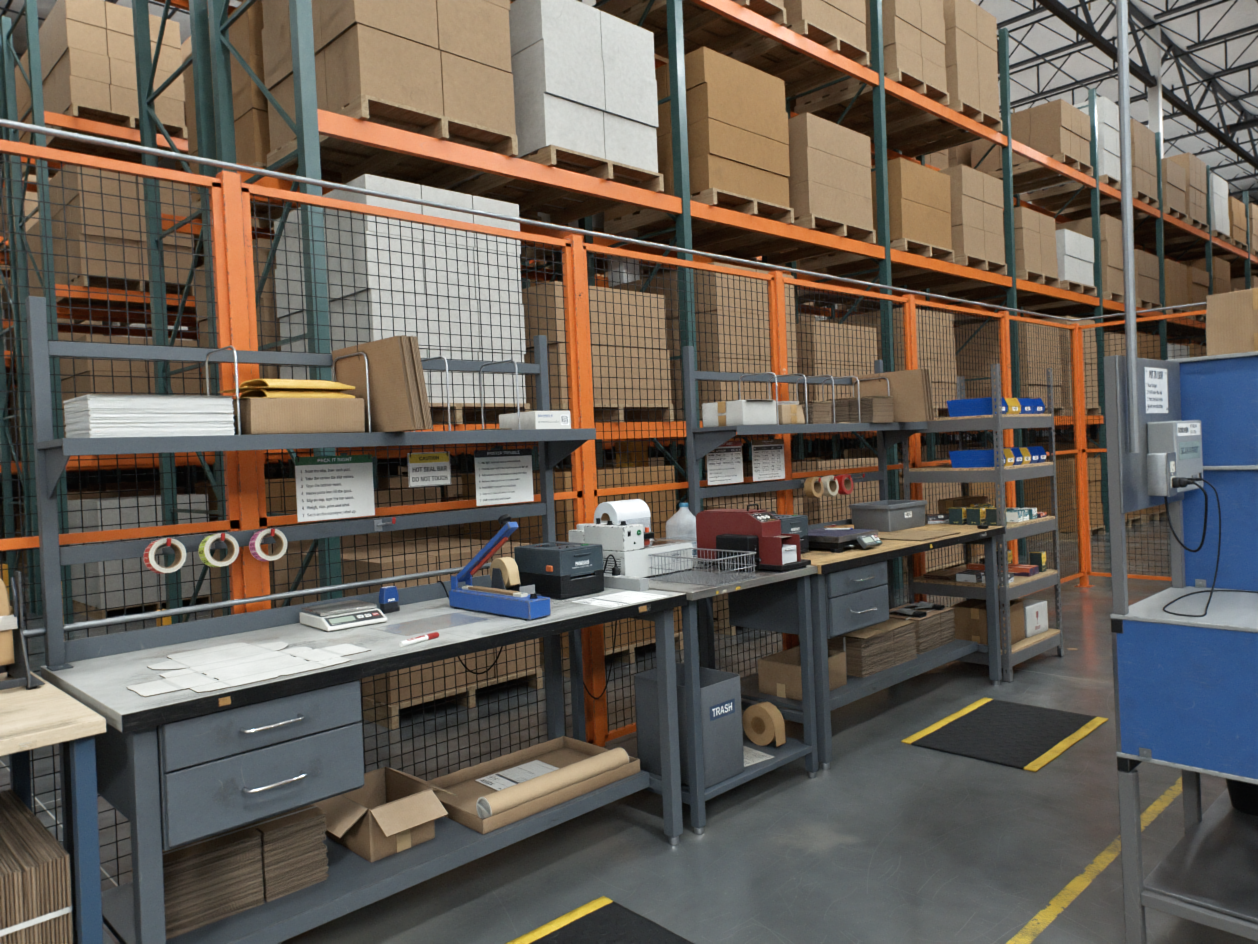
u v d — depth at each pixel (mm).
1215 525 2735
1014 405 5468
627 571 3559
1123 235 2395
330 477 3064
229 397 2579
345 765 2336
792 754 3717
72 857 2498
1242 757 2224
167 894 2300
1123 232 2394
